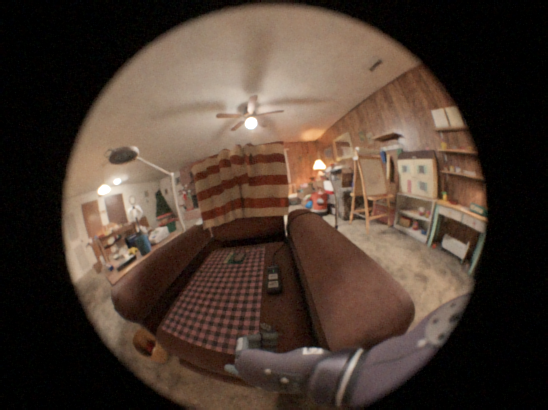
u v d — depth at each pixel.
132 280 0.161
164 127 1.255
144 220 3.188
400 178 1.009
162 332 0.128
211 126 2.026
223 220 0.676
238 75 0.809
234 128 2.103
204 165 0.654
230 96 1.236
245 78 0.900
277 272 0.393
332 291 0.164
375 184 1.282
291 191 4.858
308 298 0.288
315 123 2.674
